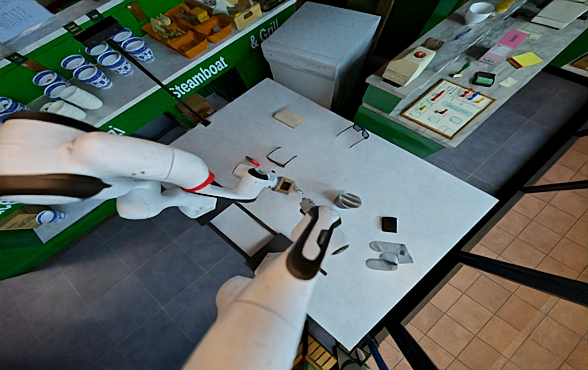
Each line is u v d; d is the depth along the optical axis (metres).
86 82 0.965
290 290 0.192
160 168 0.280
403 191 0.814
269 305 0.171
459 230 0.748
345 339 0.669
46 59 0.973
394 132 0.871
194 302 1.403
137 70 1.067
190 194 0.686
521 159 1.524
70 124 0.248
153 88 1.021
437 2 1.358
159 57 1.085
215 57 1.121
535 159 1.506
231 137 0.976
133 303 1.437
